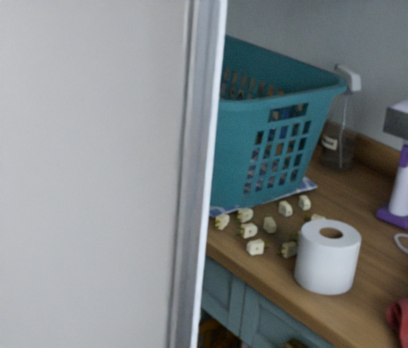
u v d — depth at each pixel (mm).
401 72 1726
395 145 1788
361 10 1784
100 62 702
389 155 1781
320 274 1271
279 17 2024
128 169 700
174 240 623
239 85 1856
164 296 694
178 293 635
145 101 650
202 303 1531
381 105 1798
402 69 1722
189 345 671
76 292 859
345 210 1605
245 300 1406
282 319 1326
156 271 696
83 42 721
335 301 1268
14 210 969
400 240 1493
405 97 1732
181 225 607
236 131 1433
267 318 1374
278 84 1747
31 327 1012
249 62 1821
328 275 1268
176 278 631
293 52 2009
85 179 778
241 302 1418
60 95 786
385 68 1763
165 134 635
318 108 1544
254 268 1353
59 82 782
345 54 1858
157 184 663
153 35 619
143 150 670
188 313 653
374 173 1810
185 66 558
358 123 1872
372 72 1799
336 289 1282
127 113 680
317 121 1565
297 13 1964
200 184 599
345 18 1831
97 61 706
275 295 1296
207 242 1435
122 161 706
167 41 604
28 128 875
